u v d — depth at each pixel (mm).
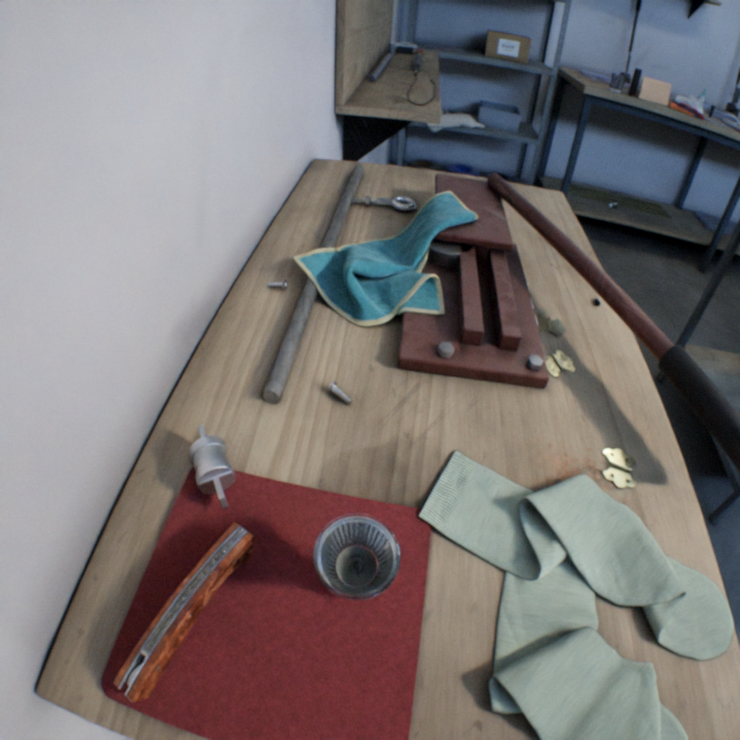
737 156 2505
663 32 2141
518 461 351
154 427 363
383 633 250
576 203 2588
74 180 225
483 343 429
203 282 431
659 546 284
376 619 256
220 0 347
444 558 291
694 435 1536
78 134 219
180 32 299
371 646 244
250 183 518
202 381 394
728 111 2212
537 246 610
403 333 432
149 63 271
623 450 361
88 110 222
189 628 231
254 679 225
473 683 233
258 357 420
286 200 682
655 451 361
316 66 726
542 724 209
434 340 427
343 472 337
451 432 370
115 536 282
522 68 2175
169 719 203
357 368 417
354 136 1079
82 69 208
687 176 2657
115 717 201
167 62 293
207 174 401
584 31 2264
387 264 493
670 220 2609
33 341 211
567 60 2403
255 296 488
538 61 2431
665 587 258
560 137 2737
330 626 252
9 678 185
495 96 2642
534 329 449
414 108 942
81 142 223
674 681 224
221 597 258
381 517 307
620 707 207
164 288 355
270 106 538
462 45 2464
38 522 221
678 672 228
